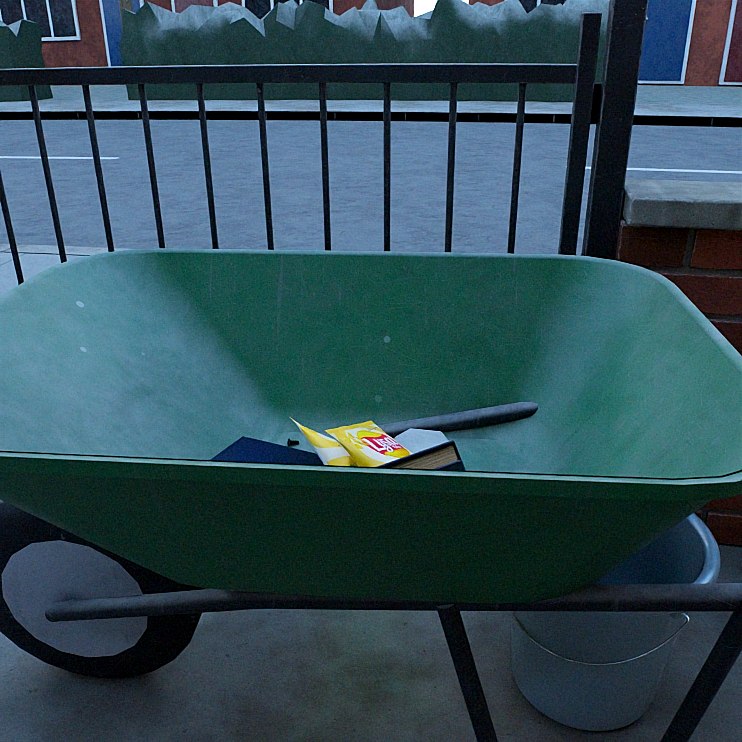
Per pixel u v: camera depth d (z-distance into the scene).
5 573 0.971
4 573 0.971
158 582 0.954
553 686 0.956
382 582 0.693
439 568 0.662
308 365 1.085
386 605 0.737
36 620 1.004
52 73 1.237
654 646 0.893
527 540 0.612
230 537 0.649
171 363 1.052
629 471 0.787
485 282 1.057
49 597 0.981
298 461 0.941
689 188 1.135
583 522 0.584
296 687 1.056
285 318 1.085
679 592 0.668
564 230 1.182
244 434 1.049
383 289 1.071
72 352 0.925
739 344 1.169
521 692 1.029
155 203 1.310
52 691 1.050
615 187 1.128
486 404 1.064
